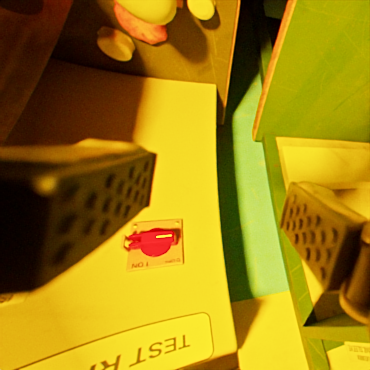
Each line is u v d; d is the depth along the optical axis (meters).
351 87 0.508
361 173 0.595
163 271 0.262
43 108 0.290
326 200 0.056
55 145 0.274
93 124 0.304
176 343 0.234
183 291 0.262
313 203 0.056
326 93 0.504
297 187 0.067
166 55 0.362
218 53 0.392
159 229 0.272
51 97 0.300
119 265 0.244
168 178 0.319
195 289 0.270
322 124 0.595
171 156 0.336
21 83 0.185
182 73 0.400
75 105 0.307
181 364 0.227
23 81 0.187
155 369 0.217
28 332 0.201
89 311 0.218
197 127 0.381
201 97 0.415
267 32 0.716
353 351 0.322
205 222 0.316
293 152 0.533
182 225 0.299
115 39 0.306
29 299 0.209
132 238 0.246
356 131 0.662
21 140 0.264
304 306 0.404
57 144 0.275
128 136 0.318
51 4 0.229
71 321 0.211
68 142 0.281
